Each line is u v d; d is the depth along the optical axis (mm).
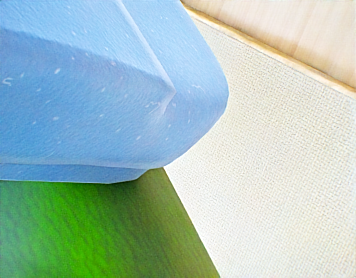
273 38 351
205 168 359
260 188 337
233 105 349
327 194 313
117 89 55
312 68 332
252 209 339
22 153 55
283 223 328
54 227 64
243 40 348
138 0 74
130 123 61
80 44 52
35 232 64
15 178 60
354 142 306
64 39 50
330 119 314
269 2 353
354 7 323
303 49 340
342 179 309
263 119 337
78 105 54
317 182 317
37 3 51
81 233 65
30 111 51
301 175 322
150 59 61
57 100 51
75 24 53
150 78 59
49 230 64
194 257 73
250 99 342
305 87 322
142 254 66
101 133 59
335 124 312
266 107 336
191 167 365
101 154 62
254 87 341
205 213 358
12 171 59
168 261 68
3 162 55
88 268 63
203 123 71
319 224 316
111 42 57
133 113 60
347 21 325
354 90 315
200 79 73
